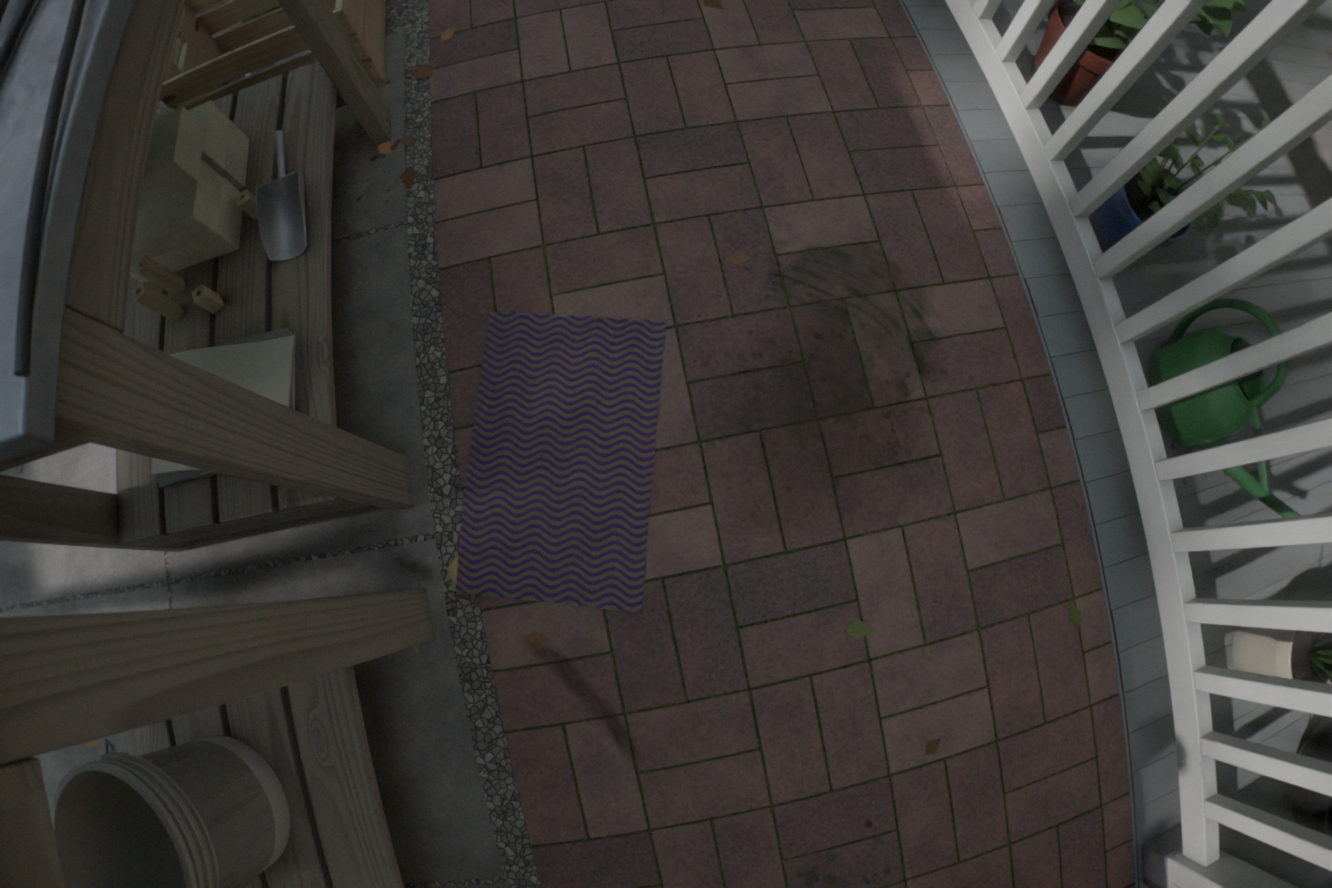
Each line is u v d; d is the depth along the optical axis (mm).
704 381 1059
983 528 1017
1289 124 496
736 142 1142
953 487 1029
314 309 877
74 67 324
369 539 1012
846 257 1101
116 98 390
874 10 1215
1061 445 1042
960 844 920
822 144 1144
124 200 409
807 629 989
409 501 1003
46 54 330
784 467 1034
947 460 1037
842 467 1034
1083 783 934
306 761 725
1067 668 973
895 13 1215
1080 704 961
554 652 982
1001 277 1100
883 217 1115
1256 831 658
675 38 1192
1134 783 932
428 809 932
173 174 743
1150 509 905
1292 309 1103
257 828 630
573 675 975
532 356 1065
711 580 1002
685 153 1137
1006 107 1053
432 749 951
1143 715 955
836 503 1026
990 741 953
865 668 977
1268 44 491
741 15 1205
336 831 709
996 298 1092
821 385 1058
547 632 987
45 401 295
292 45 979
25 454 370
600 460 1032
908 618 992
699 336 1073
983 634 985
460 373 1061
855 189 1126
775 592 999
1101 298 940
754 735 960
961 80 1185
